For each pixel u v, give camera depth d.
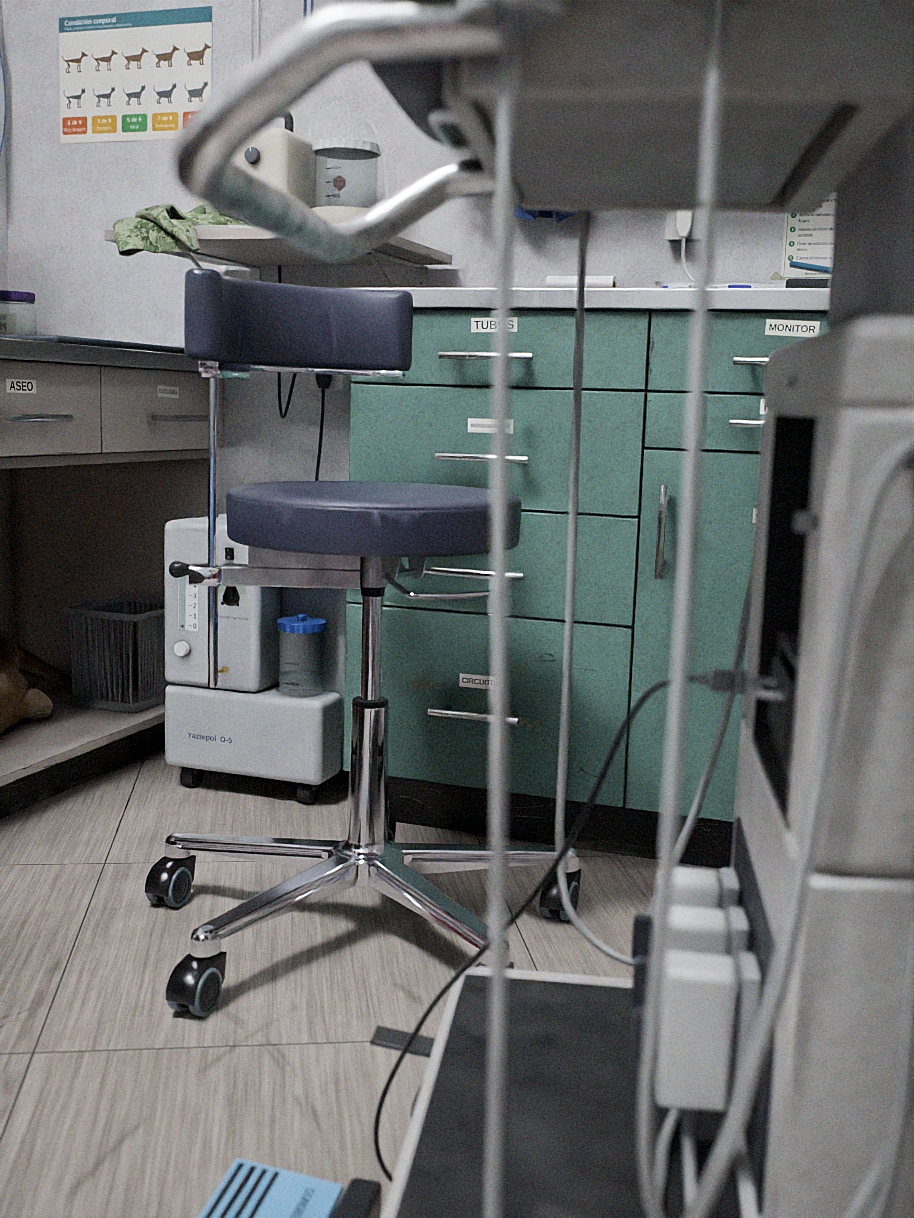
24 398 2.081
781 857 0.831
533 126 0.792
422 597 1.554
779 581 1.030
